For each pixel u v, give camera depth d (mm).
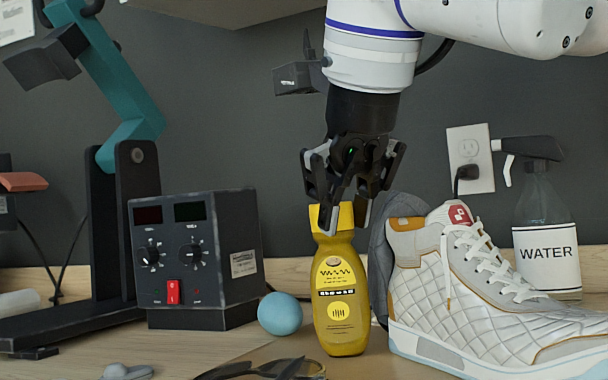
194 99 1434
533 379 550
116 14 1547
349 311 757
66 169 1657
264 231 1351
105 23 1567
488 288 627
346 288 757
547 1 501
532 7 498
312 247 1293
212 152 1414
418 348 699
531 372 551
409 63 664
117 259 1258
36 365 878
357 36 640
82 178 1628
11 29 1738
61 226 1675
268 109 1335
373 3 623
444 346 656
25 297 1327
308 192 719
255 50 1347
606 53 1010
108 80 1231
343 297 757
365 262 1194
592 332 532
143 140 1236
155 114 1290
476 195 1122
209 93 1412
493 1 517
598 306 898
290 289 1280
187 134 1448
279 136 1324
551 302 609
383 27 632
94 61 1209
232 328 991
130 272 1178
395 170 764
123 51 1540
